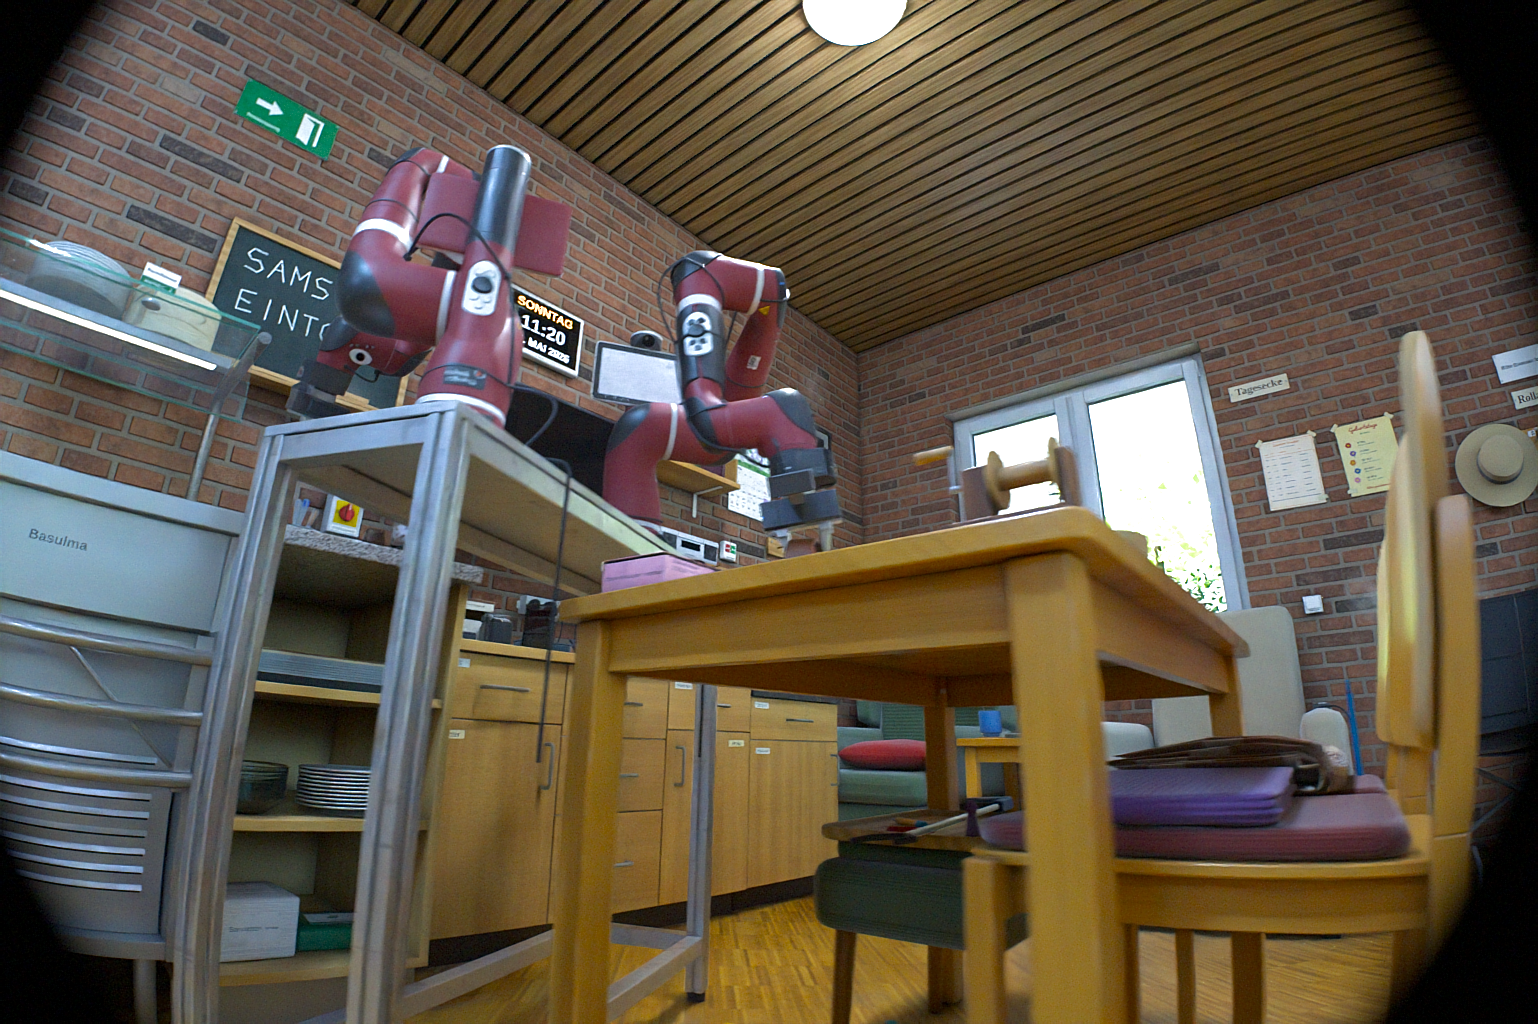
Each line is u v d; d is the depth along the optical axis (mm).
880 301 3960
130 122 1672
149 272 1355
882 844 1164
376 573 1455
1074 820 516
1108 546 584
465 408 862
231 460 1774
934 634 651
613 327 2935
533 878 1754
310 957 1200
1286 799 585
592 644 959
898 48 2478
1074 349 3538
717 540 3152
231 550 1178
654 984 1244
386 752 725
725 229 3426
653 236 3234
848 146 2920
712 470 2994
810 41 2447
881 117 2765
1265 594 2711
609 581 984
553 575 1568
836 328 4228
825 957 1814
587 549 1456
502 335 1133
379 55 2320
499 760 1757
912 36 2409
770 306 1454
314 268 2023
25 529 940
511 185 1214
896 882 1129
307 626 1834
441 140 2459
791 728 2654
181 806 1035
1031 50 2430
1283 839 504
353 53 2241
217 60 1883
